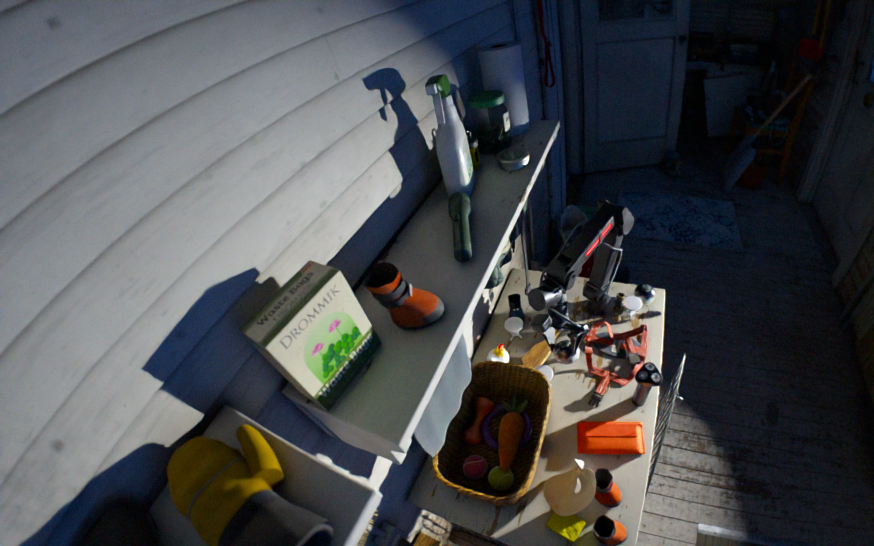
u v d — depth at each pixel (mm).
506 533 804
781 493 1087
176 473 304
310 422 570
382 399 456
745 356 1559
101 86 245
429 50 720
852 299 1405
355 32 524
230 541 247
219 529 258
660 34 2162
